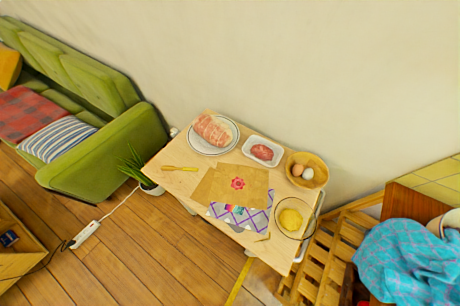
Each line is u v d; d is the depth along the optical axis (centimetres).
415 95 43.8
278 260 53.2
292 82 59.1
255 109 79.2
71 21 116.6
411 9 35.1
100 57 132.5
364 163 66.8
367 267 51.9
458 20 33.4
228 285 118.8
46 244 132.4
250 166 71.3
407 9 35.3
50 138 117.3
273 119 77.3
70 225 139.3
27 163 170.1
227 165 71.1
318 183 64.6
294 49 51.1
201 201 62.7
